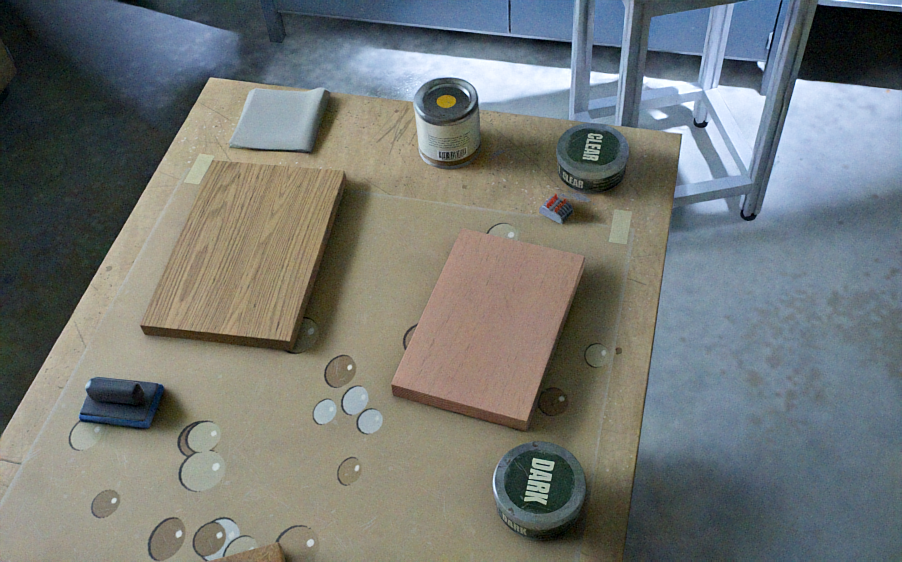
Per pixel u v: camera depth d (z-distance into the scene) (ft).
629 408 3.878
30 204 8.839
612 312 4.165
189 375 4.093
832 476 6.772
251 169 4.722
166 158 4.908
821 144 8.725
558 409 3.891
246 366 4.104
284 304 4.206
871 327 7.505
